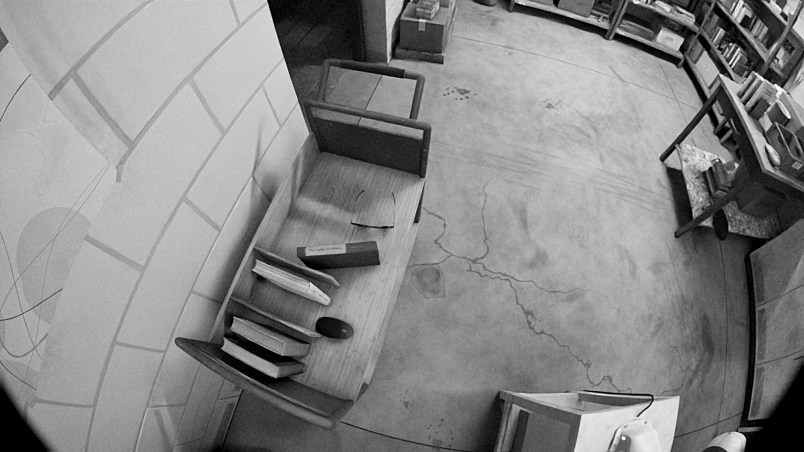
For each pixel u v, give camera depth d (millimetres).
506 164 1807
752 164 842
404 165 1050
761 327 734
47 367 211
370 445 916
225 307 679
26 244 238
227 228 893
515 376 1091
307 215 982
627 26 2586
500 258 1459
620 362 1038
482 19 2853
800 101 934
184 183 680
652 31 2495
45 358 215
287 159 1217
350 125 959
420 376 1124
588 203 1621
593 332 1168
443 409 1021
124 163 483
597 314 1222
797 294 517
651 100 2190
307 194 1030
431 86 2229
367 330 763
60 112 309
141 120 512
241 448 839
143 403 468
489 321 1268
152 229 580
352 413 1014
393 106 2108
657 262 1340
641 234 1463
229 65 760
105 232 439
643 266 1341
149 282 569
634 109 2111
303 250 759
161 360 582
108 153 437
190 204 714
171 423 558
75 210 360
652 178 1699
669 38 2433
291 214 984
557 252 1455
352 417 1001
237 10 723
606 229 1509
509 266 1430
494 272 1416
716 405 646
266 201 1114
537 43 2619
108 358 395
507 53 2499
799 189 633
